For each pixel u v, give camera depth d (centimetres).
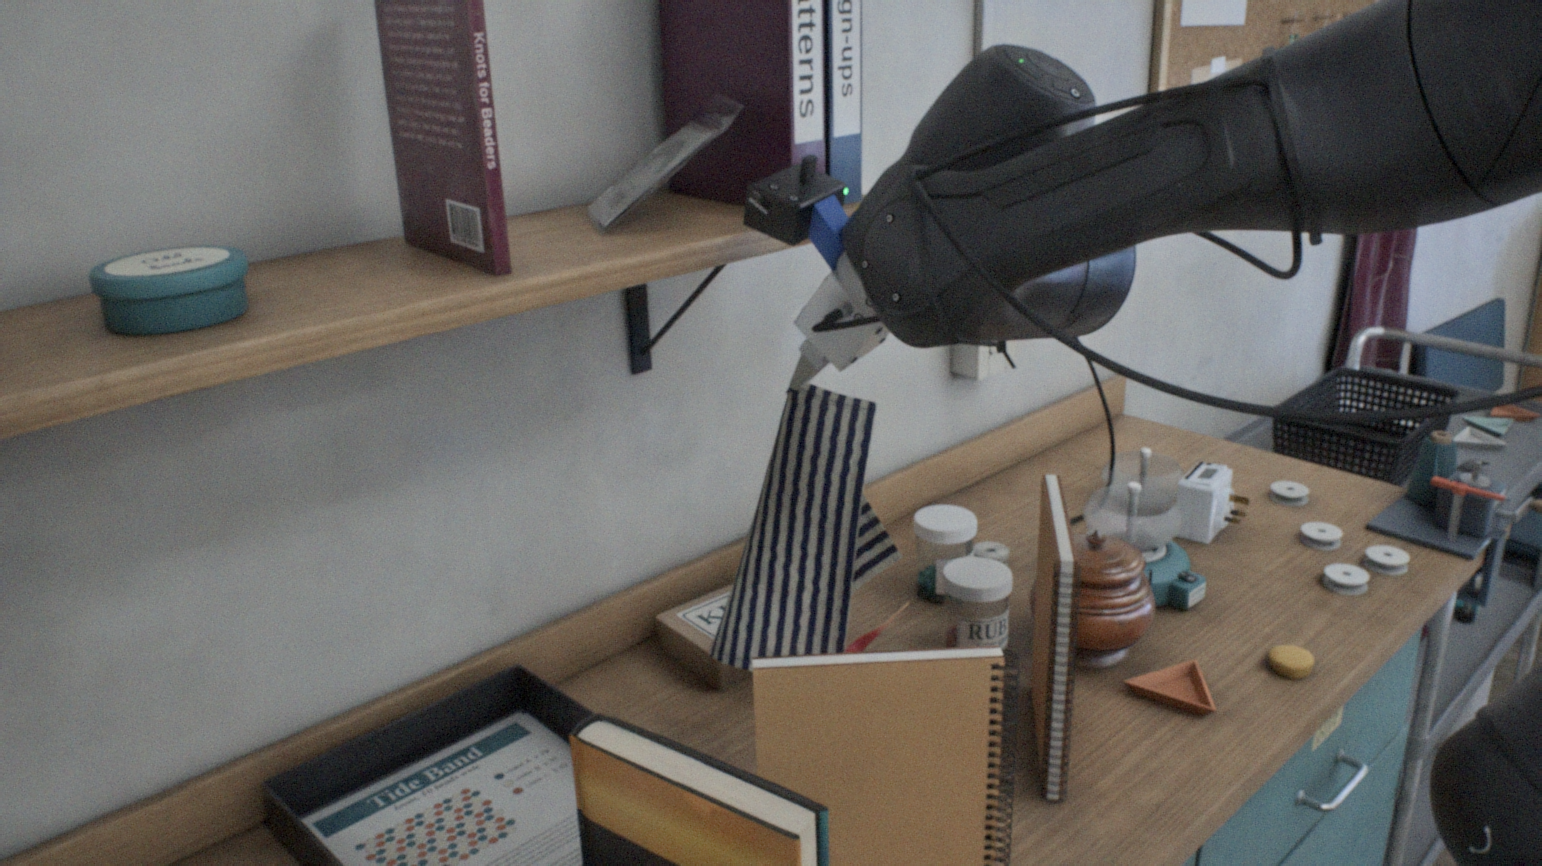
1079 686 114.8
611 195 98.9
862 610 129.1
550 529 114.5
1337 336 238.2
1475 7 50.2
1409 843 197.9
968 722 81.0
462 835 95.6
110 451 85.5
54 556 84.4
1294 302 220.1
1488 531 138.7
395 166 91.7
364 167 93.8
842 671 79.2
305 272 85.5
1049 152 61.6
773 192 85.7
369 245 93.4
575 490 115.5
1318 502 151.3
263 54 86.6
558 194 106.5
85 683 87.9
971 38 140.4
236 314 74.4
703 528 128.6
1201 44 174.1
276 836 96.8
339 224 93.5
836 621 98.7
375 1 87.5
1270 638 121.8
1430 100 51.6
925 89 136.9
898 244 67.1
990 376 159.0
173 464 88.9
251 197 88.4
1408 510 146.5
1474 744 59.1
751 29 98.2
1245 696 112.4
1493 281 303.6
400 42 85.8
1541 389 48.9
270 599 96.7
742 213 101.7
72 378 64.0
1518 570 216.2
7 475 81.1
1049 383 169.3
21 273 78.9
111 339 70.9
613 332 114.2
